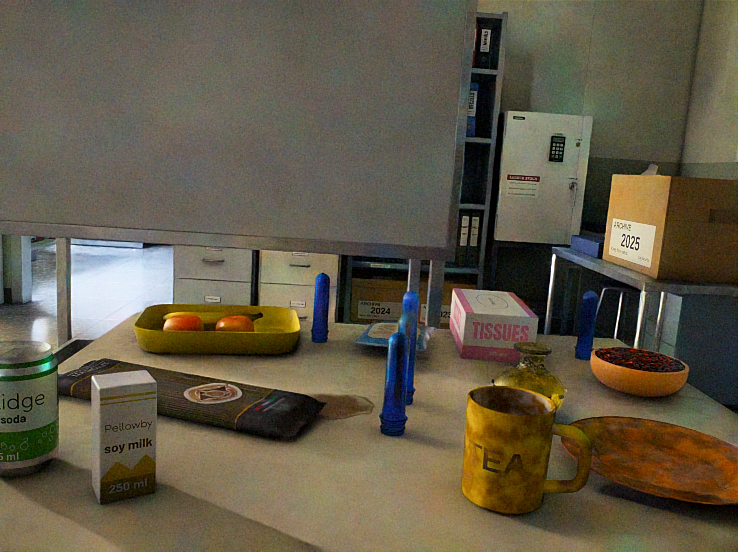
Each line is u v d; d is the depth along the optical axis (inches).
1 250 167.12
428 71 60.58
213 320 42.79
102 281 206.36
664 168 170.85
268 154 61.28
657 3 163.77
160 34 59.11
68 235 61.74
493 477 22.77
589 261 80.42
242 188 61.71
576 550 21.04
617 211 78.80
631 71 166.34
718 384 122.60
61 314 82.98
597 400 35.80
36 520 20.69
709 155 157.49
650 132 169.13
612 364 36.30
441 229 63.12
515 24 163.28
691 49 166.00
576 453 26.96
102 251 268.27
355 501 23.20
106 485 21.81
